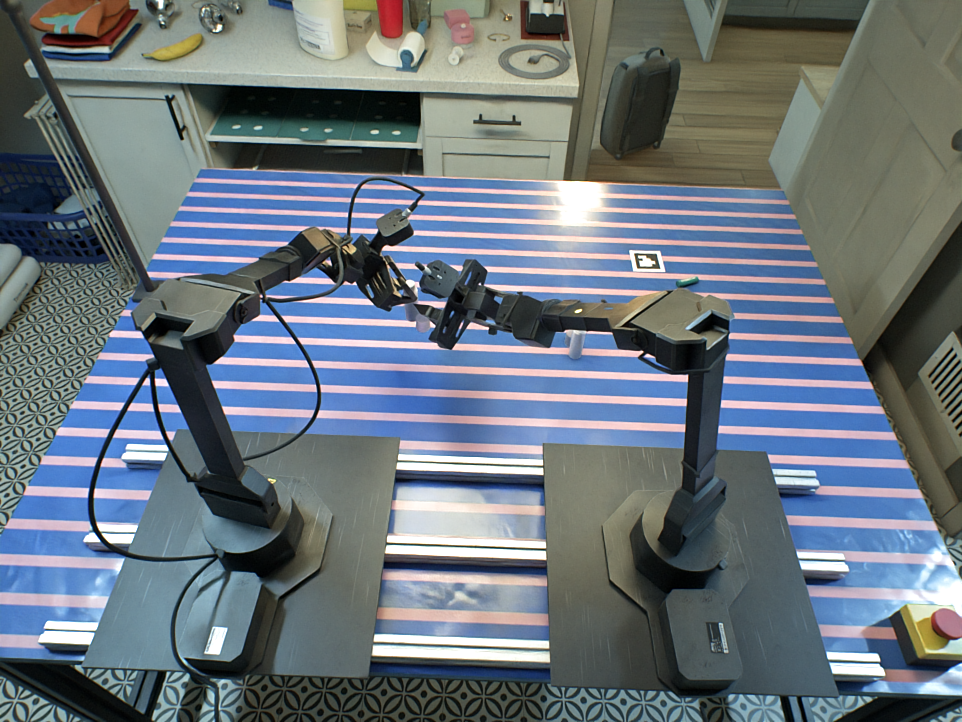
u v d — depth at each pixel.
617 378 1.260
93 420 1.170
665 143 3.305
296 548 0.968
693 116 3.485
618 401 1.224
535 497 1.089
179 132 1.920
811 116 2.804
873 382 2.314
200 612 0.867
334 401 1.209
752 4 4.068
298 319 1.343
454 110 1.889
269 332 1.318
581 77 2.410
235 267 1.441
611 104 3.062
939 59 1.828
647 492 1.049
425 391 1.229
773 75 3.810
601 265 1.473
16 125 2.627
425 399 1.217
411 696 1.621
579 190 1.658
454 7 2.036
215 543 0.900
